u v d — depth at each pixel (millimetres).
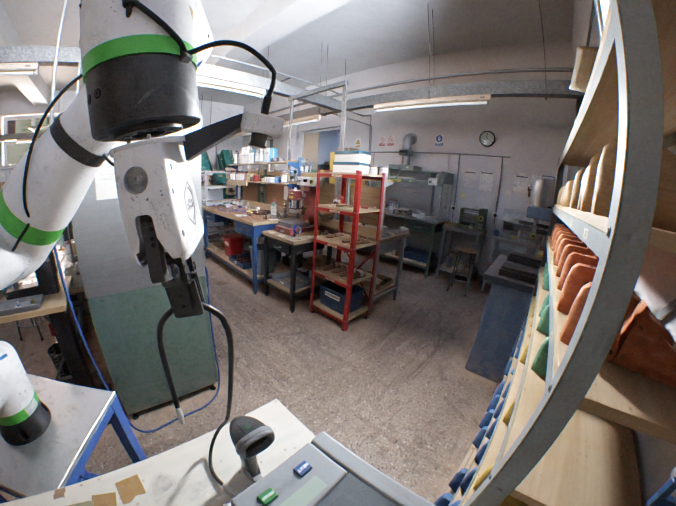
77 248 929
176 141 191
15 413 344
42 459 333
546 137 2691
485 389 1575
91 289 999
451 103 2506
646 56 99
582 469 216
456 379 1721
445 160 3938
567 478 214
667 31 91
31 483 270
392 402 1554
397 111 4431
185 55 165
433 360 1970
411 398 1578
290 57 4375
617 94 266
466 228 3397
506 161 3200
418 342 2236
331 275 2507
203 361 1494
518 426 340
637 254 142
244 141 8261
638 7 86
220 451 423
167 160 181
